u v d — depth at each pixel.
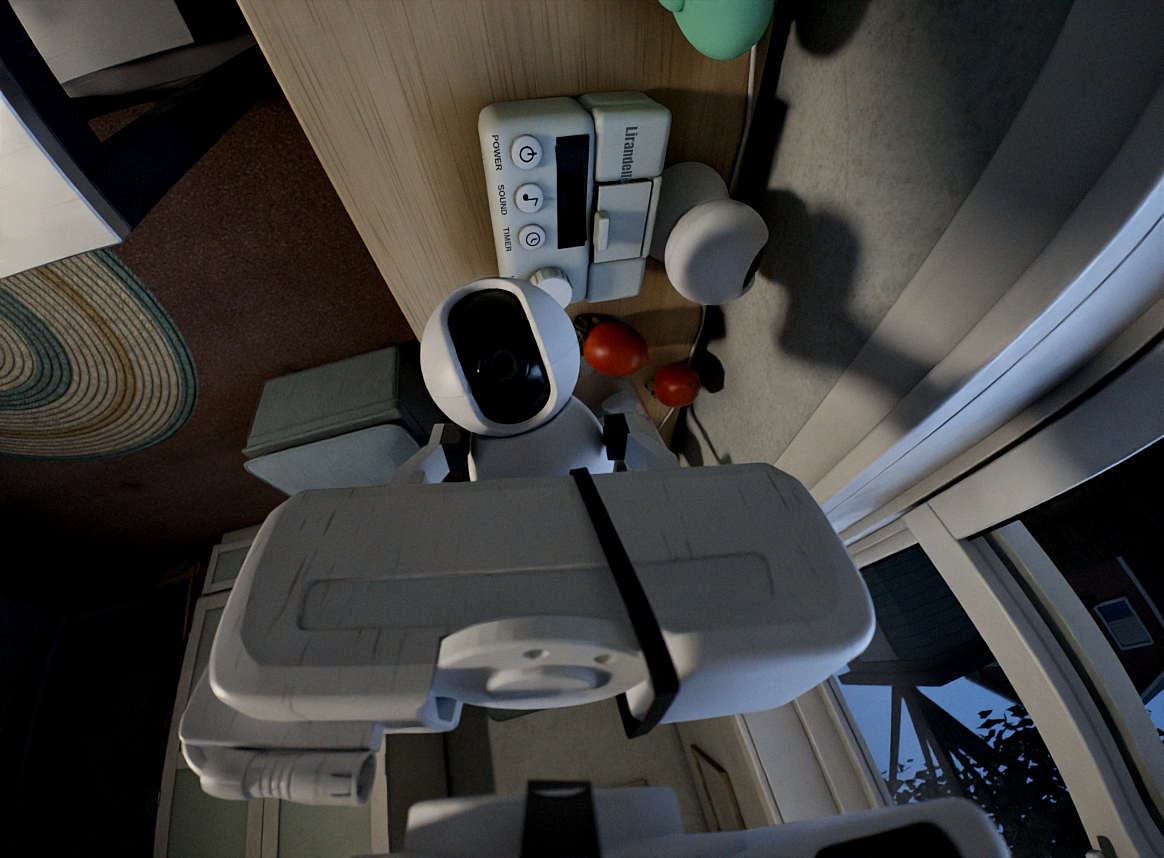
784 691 0.098
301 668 0.093
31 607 1.990
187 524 1.711
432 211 0.279
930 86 0.167
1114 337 0.175
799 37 0.230
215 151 0.685
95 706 1.873
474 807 0.064
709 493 0.133
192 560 2.014
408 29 0.195
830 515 0.346
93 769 1.684
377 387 1.012
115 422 1.131
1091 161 0.111
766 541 0.117
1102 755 0.208
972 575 0.304
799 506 0.124
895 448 0.223
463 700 0.113
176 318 0.929
